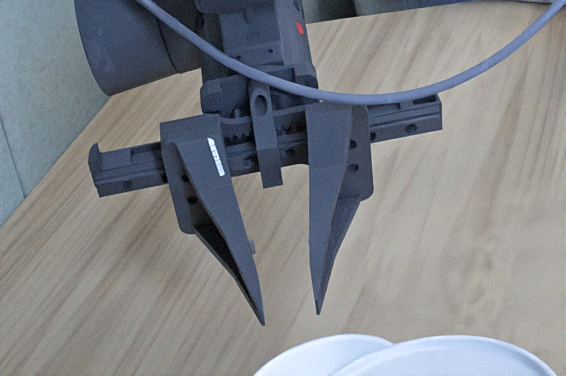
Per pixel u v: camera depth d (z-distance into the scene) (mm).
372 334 662
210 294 740
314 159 596
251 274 578
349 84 939
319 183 594
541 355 609
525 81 865
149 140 951
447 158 802
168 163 605
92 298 773
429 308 667
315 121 595
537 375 284
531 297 650
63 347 734
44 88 1003
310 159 596
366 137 611
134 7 664
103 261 810
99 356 715
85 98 1058
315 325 684
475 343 298
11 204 955
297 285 723
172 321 726
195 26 668
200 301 736
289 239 770
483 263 690
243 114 629
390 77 930
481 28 962
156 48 670
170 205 851
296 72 611
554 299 643
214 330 706
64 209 890
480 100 859
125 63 674
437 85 566
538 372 284
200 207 630
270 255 759
